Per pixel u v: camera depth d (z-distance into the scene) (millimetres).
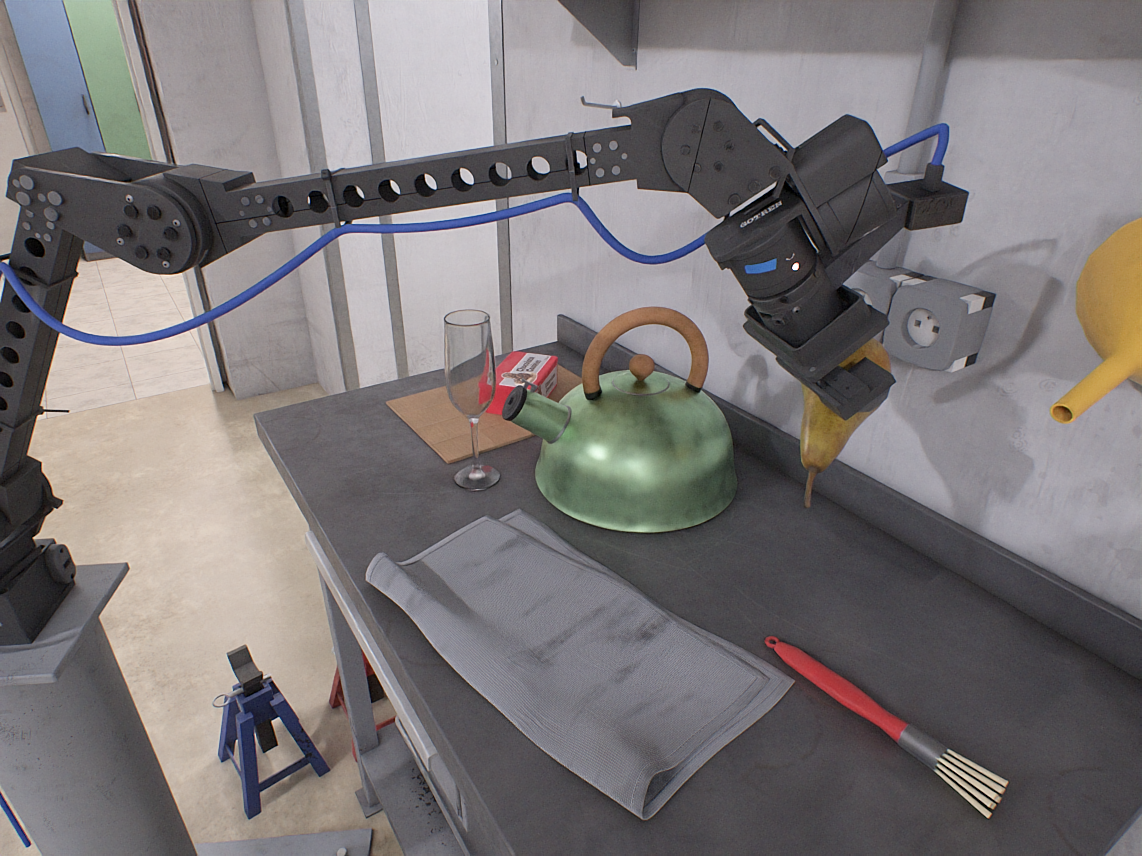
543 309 1377
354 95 2400
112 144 4772
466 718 594
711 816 520
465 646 644
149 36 2440
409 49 2670
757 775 549
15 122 4816
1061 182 598
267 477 2575
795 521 834
